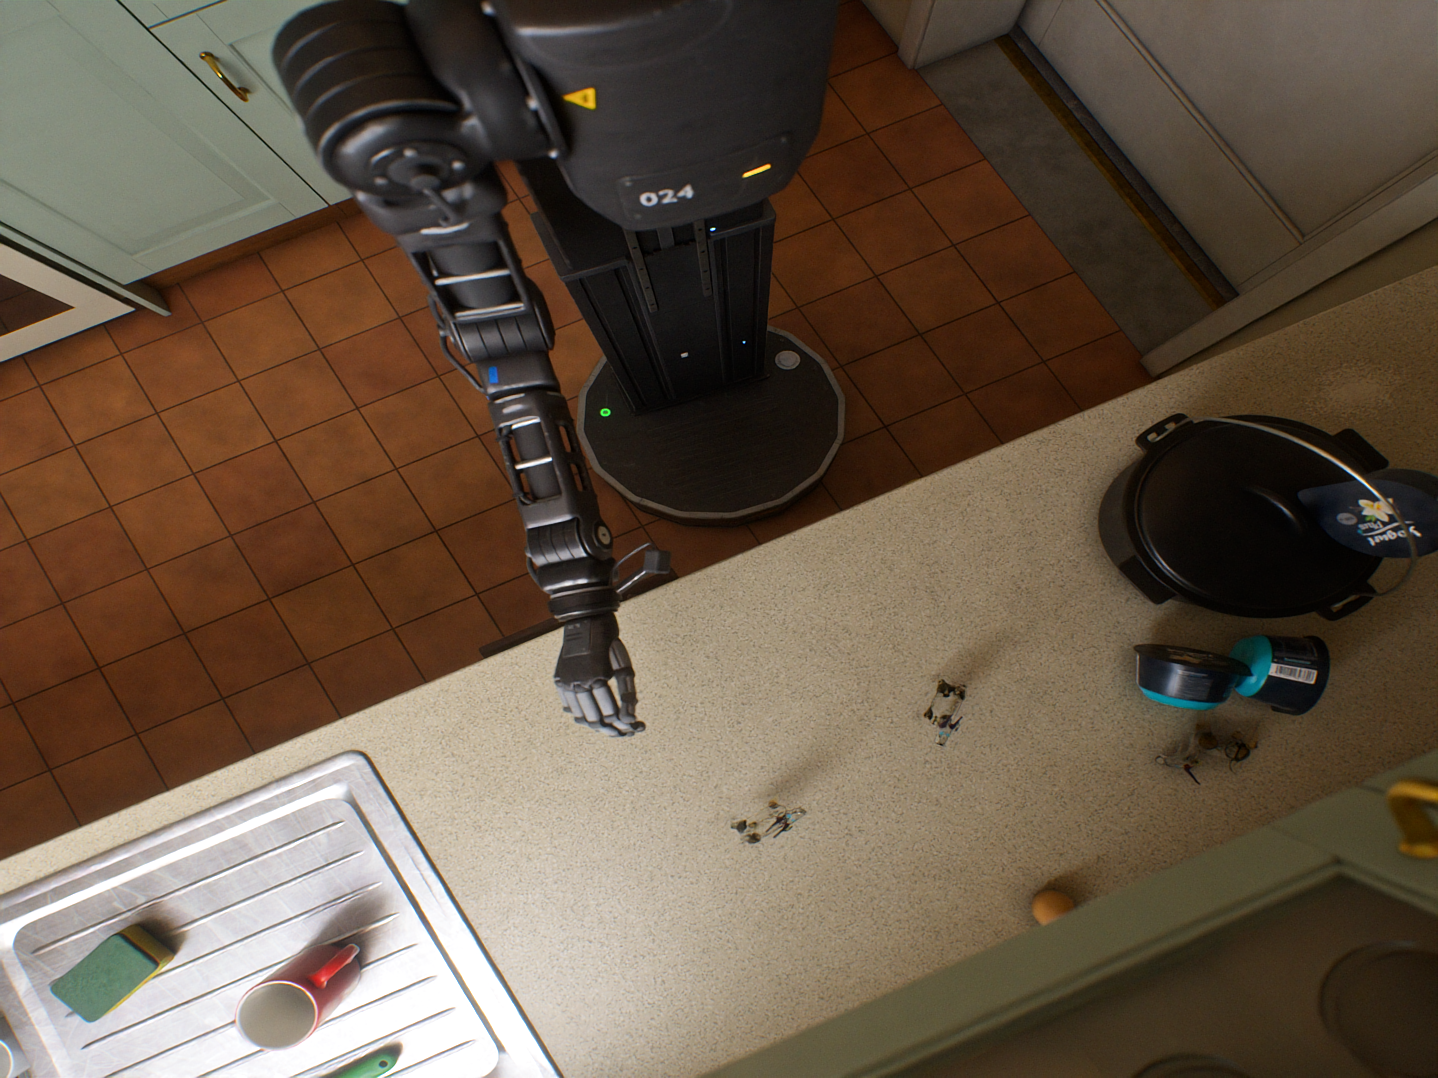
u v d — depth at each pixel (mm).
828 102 2020
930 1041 357
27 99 1302
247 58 1398
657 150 513
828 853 912
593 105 460
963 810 918
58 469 1907
